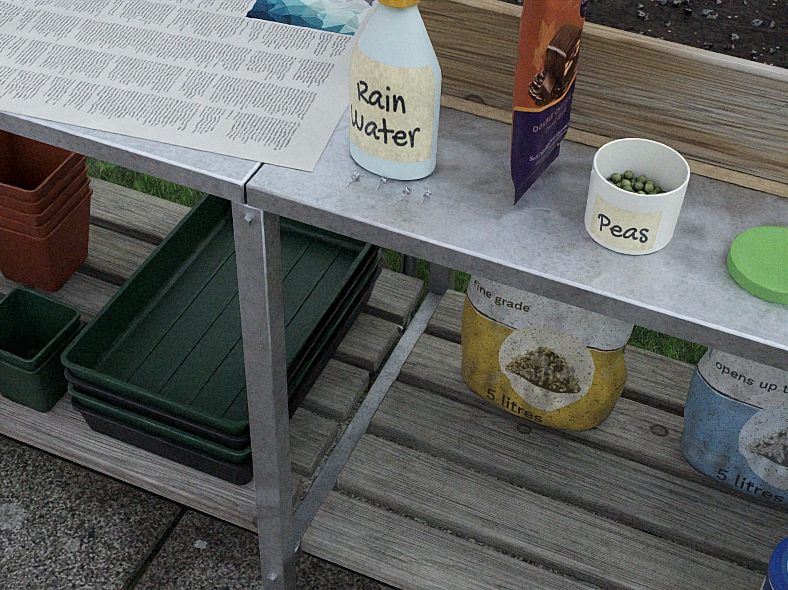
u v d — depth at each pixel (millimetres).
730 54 886
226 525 1621
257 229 916
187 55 1012
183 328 1370
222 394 1297
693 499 1306
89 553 1582
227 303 1401
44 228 1414
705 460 1301
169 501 1659
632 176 864
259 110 957
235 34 1040
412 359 1448
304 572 1570
